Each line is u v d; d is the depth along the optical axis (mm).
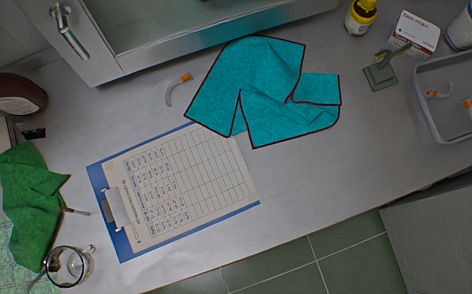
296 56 947
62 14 577
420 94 905
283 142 901
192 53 949
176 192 869
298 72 929
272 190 877
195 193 870
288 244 1725
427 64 907
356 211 867
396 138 905
